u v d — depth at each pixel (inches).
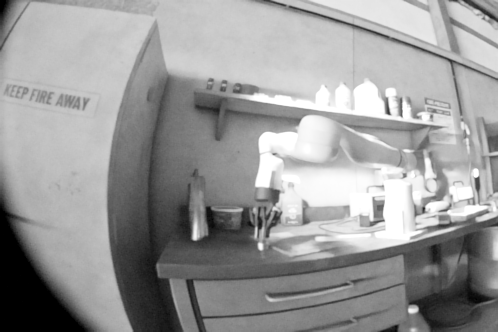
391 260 26.00
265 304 16.69
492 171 83.94
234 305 15.10
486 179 80.38
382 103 55.72
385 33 74.91
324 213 45.71
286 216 38.52
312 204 45.88
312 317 18.29
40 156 10.45
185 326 11.25
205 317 13.10
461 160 75.54
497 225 54.82
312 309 18.76
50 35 12.59
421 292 51.12
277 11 55.46
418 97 73.40
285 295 18.16
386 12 89.04
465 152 77.96
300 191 45.52
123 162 19.28
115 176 16.81
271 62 50.81
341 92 51.99
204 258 16.68
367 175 55.19
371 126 59.16
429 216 45.23
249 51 48.54
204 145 38.14
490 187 77.51
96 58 16.62
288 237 29.17
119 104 17.65
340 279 21.85
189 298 13.08
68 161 12.63
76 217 11.38
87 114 15.14
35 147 10.22
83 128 14.56
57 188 10.95
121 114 18.19
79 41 15.30
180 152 35.22
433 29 103.57
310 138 19.25
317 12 62.49
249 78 46.94
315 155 18.89
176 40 39.58
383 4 89.88
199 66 41.42
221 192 37.15
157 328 15.04
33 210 8.05
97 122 15.72
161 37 37.74
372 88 55.62
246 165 41.44
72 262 8.92
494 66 127.39
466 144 76.60
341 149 53.79
